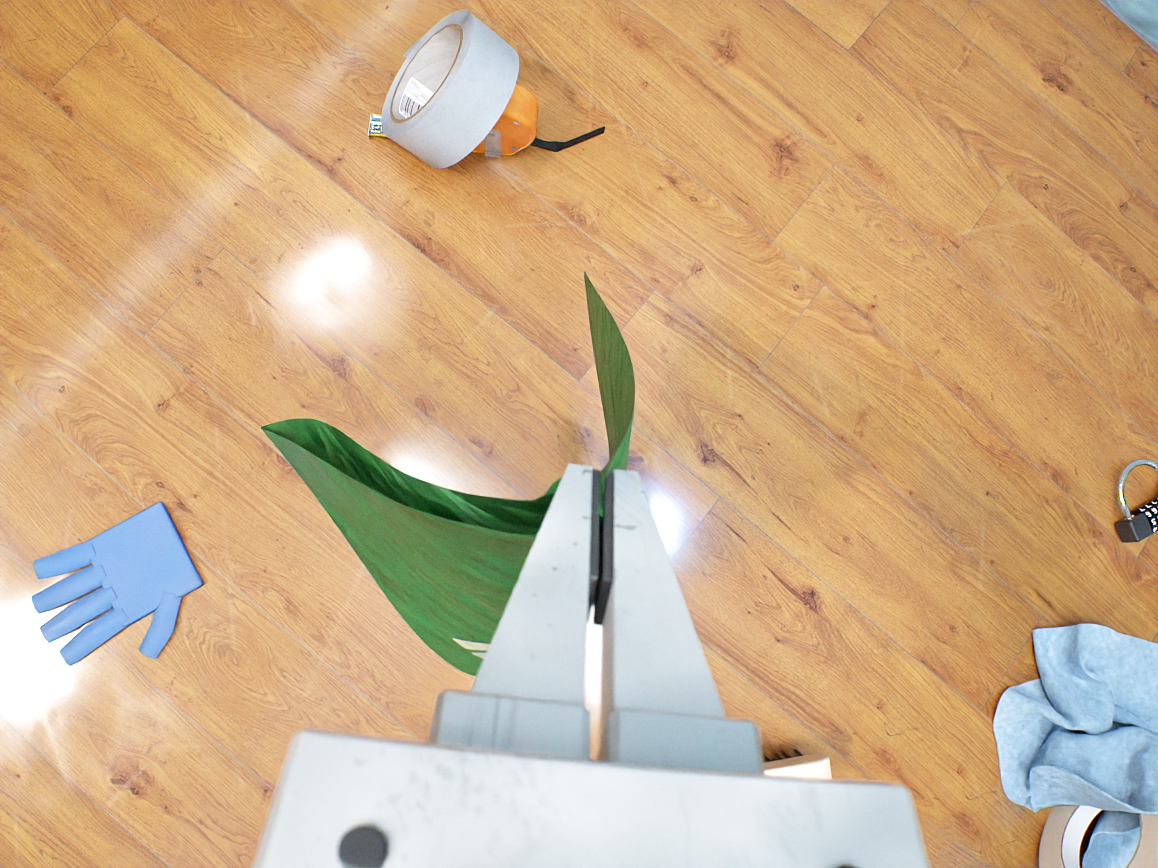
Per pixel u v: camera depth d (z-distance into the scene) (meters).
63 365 0.607
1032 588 0.649
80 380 0.607
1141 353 0.685
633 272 0.654
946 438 0.658
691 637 0.145
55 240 0.618
